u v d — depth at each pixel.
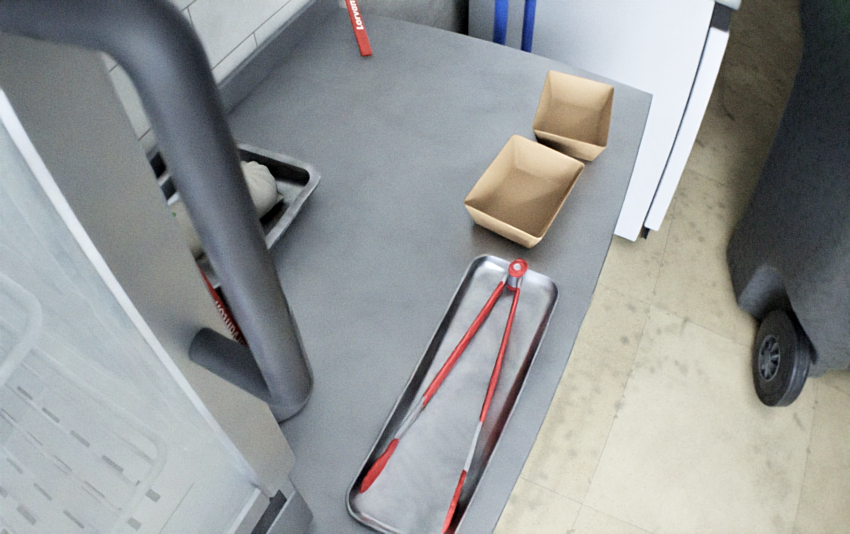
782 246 1.181
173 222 0.153
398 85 0.776
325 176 0.693
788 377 1.144
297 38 0.848
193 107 0.083
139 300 0.152
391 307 0.583
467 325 0.559
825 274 0.980
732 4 0.934
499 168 0.643
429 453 0.493
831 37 0.878
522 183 0.654
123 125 0.125
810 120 1.009
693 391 1.364
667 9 1.045
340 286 0.603
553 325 0.551
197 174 0.093
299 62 0.831
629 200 1.507
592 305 1.548
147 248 0.148
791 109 1.099
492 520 0.456
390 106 0.753
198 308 0.178
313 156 0.714
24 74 0.096
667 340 1.458
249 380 0.172
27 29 0.083
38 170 0.110
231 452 0.240
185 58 0.077
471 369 0.532
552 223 0.619
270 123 0.759
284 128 0.750
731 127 1.890
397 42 0.836
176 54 0.076
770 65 2.105
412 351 0.553
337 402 0.532
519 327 0.551
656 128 1.290
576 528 1.225
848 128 0.853
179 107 0.082
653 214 1.494
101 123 0.119
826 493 1.125
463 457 0.487
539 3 1.221
